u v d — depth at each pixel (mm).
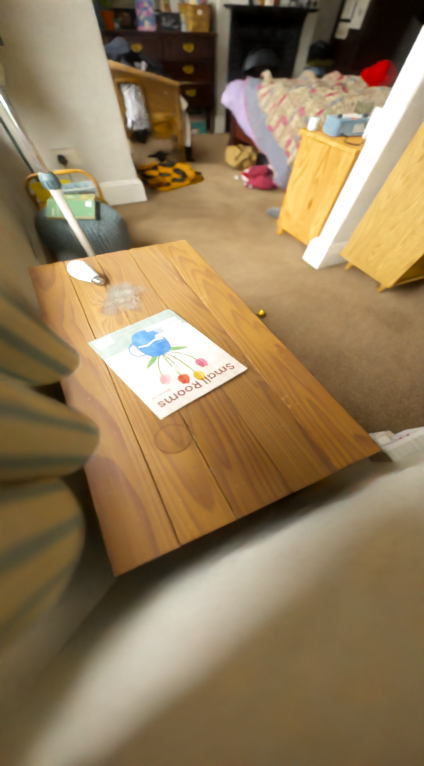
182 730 149
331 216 1279
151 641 245
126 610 333
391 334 1221
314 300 1348
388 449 526
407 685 126
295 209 1481
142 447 426
